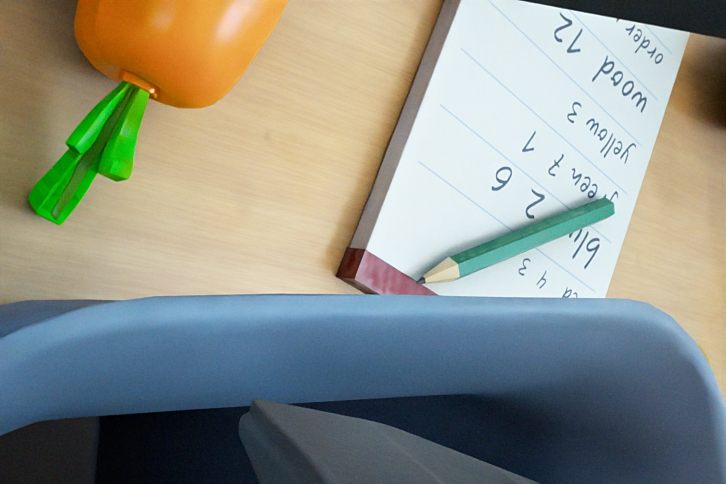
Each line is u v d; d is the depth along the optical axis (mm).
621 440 160
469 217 318
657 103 379
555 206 344
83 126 220
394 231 298
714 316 427
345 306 108
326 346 111
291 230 283
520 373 141
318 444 73
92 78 243
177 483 224
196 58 219
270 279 279
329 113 289
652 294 397
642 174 375
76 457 241
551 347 137
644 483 161
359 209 298
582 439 162
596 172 358
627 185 370
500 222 327
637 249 388
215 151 266
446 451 82
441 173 309
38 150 235
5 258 232
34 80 233
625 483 162
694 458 159
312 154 286
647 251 393
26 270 235
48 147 237
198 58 219
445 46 307
